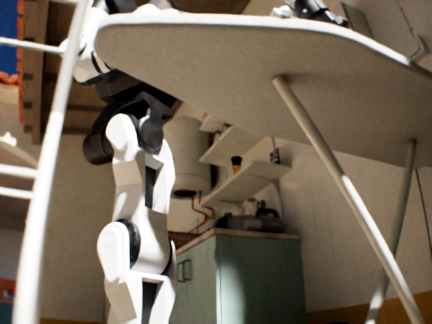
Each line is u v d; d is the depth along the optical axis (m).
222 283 1.546
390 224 1.293
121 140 1.014
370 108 0.741
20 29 2.935
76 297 3.876
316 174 1.769
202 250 1.735
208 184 2.792
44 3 2.414
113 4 1.040
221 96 0.704
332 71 0.634
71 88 3.829
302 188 1.857
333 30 0.555
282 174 2.021
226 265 1.588
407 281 1.164
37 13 2.494
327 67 0.624
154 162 1.052
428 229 1.064
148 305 0.903
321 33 0.551
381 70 0.626
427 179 1.165
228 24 0.541
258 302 1.575
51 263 3.913
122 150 1.003
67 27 2.991
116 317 0.850
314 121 0.790
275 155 2.049
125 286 0.820
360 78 0.650
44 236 0.377
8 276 9.181
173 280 0.948
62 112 0.389
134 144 0.989
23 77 3.414
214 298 1.531
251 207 2.096
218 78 0.654
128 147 0.999
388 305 1.218
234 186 2.167
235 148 2.428
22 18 2.839
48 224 4.073
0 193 0.361
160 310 0.896
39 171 0.325
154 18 0.536
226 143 2.364
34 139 4.243
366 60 0.603
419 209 1.178
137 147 0.994
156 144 1.087
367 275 1.350
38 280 0.369
